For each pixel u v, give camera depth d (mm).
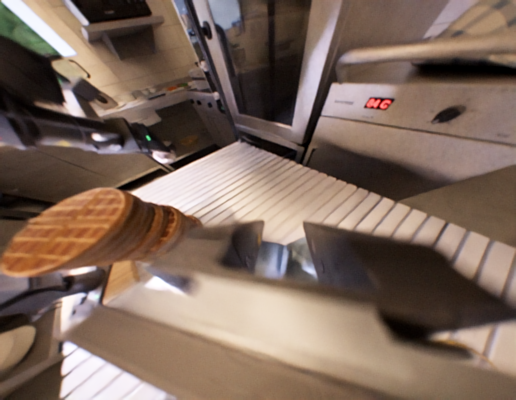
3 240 781
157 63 1274
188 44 1300
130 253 206
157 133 1721
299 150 667
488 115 226
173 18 1137
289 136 588
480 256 263
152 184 588
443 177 333
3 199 1347
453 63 260
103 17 801
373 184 493
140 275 340
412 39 466
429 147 308
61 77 163
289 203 413
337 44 296
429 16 422
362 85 305
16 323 712
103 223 167
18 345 603
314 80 354
